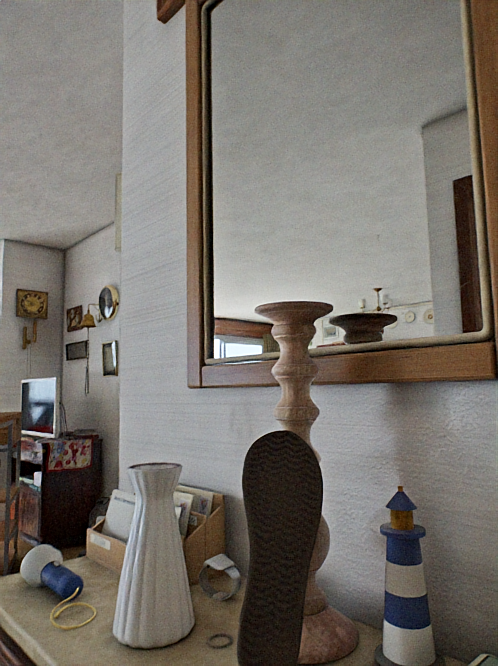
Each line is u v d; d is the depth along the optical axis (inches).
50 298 176.23
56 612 25.53
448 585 21.66
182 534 31.27
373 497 24.68
